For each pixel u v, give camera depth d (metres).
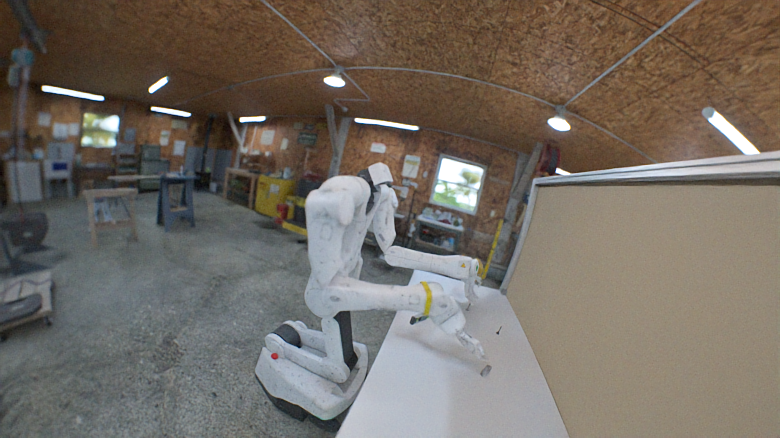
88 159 1.666
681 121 0.522
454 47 1.248
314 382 0.806
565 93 1.205
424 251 4.205
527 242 1.284
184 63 1.434
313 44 1.452
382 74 2.045
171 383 0.587
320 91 2.854
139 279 1.127
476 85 1.769
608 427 0.194
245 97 3.200
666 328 0.185
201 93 2.694
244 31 1.116
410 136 4.102
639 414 0.144
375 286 0.628
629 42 0.404
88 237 1.023
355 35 1.313
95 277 0.753
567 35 0.637
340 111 3.947
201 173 4.880
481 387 0.553
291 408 0.761
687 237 0.185
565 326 0.607
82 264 0.722
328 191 0.537
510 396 0.499
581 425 0.273
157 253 1.633
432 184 4.120
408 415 0.431
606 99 0.942
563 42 0.707
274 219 4.494
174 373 0.656
